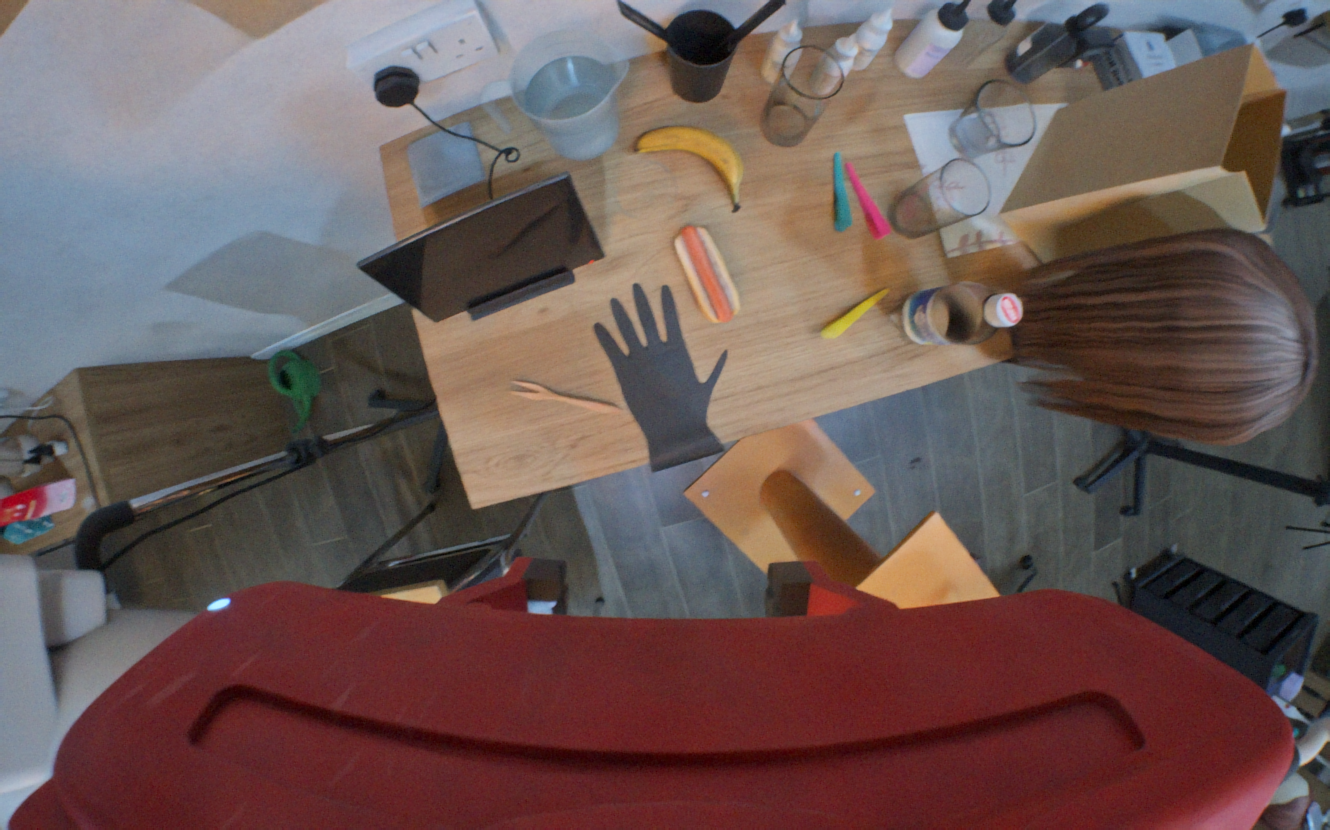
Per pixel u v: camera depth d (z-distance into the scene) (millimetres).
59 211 321
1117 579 1671
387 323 1513
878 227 597
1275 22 399
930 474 1592
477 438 652
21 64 144
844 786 51
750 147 607
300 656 67
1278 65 577
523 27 460
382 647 74
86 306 545
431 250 475
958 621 85
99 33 182
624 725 62
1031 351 532
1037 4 522
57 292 451
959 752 54
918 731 57
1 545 789
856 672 73
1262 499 1652
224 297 857
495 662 74
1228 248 257
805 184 614
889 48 586
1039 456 1591
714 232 622
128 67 234
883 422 1568
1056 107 593
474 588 116
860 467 1586
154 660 53
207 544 1612
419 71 435
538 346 637
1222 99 276
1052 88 589
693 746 58
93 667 236
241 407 1330
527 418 649
